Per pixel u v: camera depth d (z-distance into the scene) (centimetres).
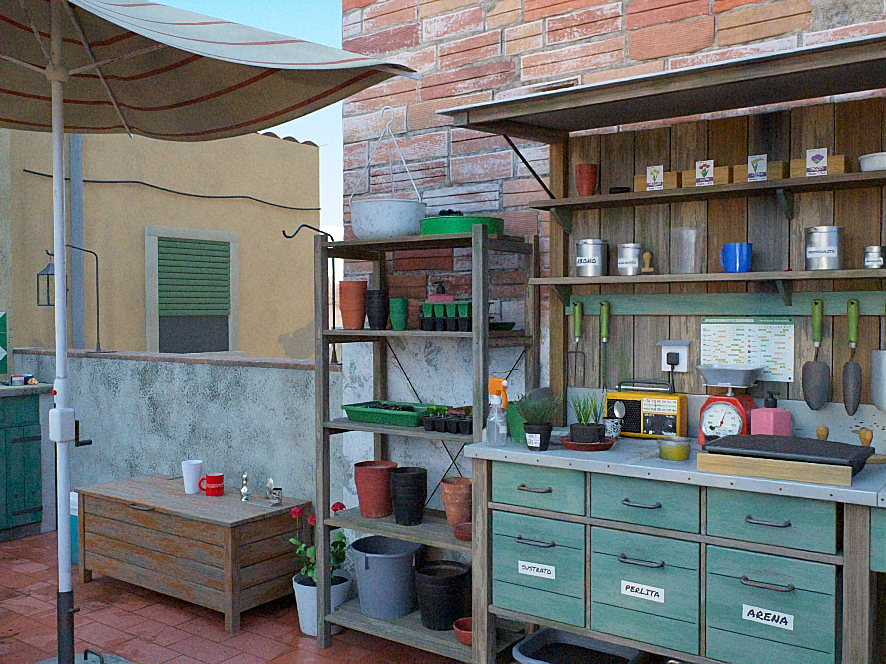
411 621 313.2
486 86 318.0
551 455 238.2
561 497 239.5
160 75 314.3
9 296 525.3
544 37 303.3
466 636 288.0
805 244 238.6
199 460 391.5
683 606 219.3
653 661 277.5
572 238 293.5
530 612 246.5
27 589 389.4
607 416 272.7
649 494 224.0
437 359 333.5
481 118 241.6
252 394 398.4
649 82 211.8
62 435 276.2
